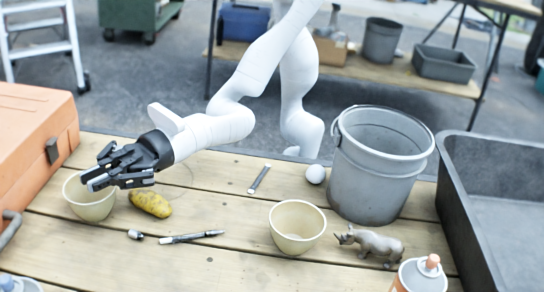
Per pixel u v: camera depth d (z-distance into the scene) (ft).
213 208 2.665
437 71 7.688
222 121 2.589
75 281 2.069
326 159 6.725
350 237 2.406
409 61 8.455
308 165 3.162
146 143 2.323
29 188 2.431
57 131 2.668
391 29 7.622
